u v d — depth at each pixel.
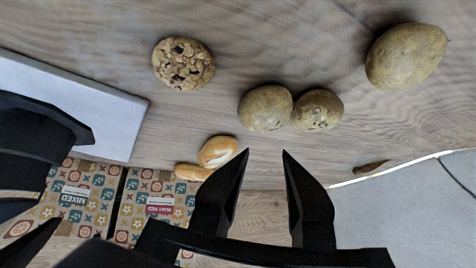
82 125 0.266
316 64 0.184
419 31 0.098
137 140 0.373
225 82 0.211
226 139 0.330
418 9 0.114
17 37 0.132
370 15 0.126
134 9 0.126
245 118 0.207
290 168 0.121
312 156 0.510
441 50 0.100
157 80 0.204
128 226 0.487
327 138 0.382
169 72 0.173
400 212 0.772
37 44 0.140
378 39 0.130
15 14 0.115
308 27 0.144
